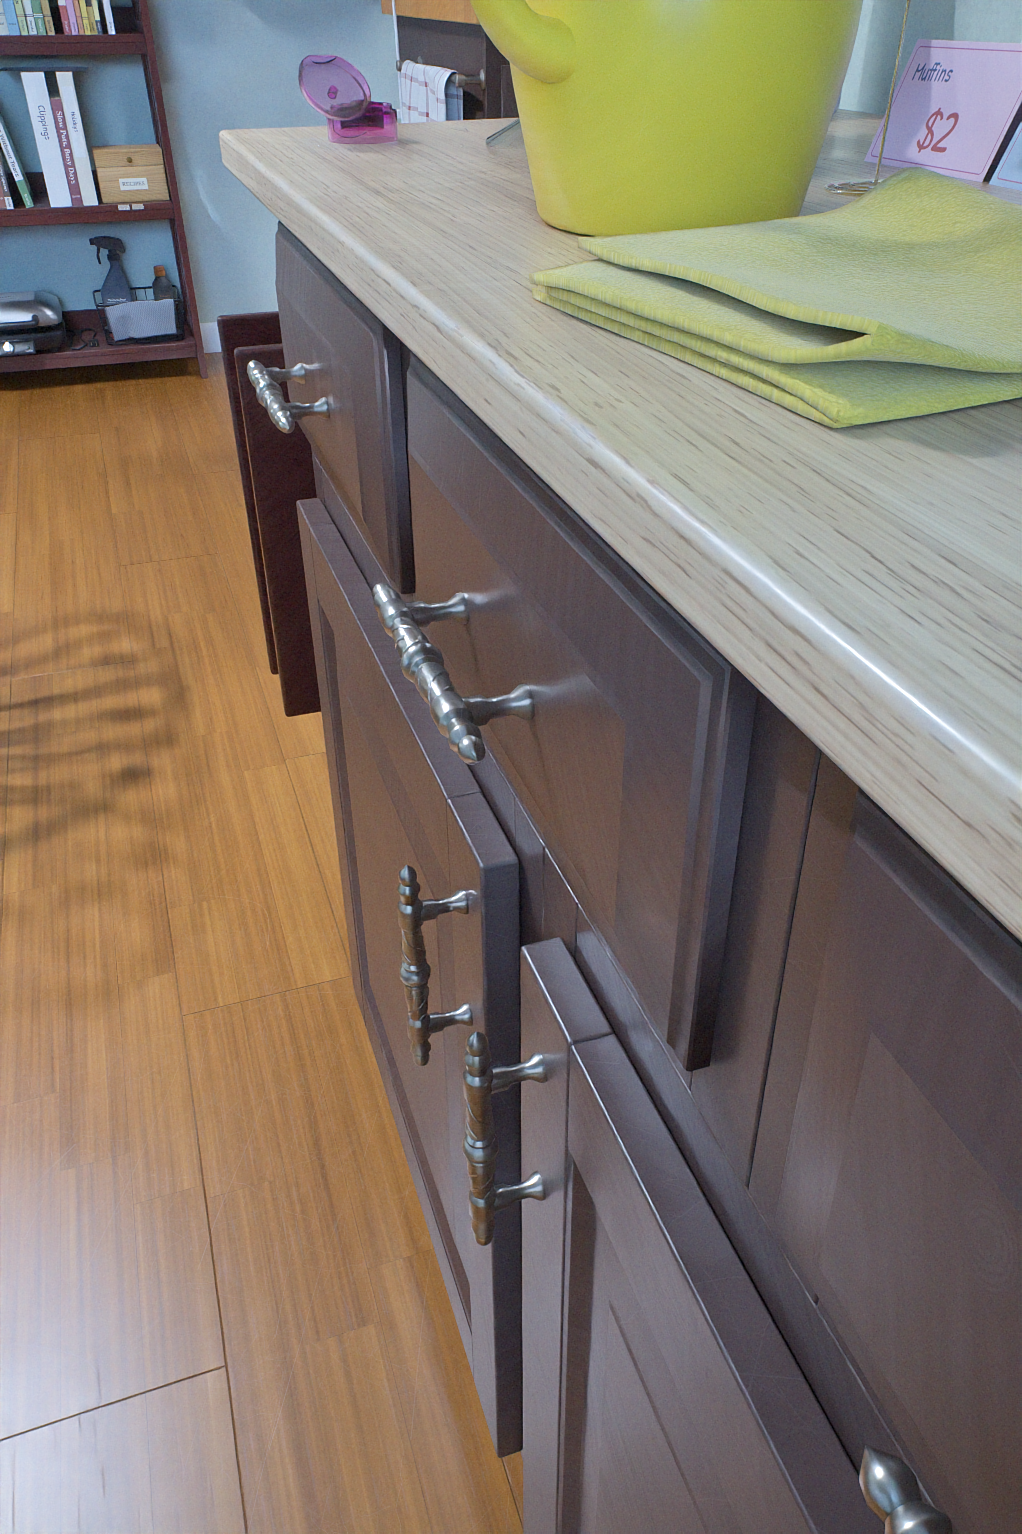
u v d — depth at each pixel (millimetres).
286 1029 1273
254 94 3319
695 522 218
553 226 466
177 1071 1226
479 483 416
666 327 304
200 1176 1119
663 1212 367
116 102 3230
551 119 432
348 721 849
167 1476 899
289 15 3249
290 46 3287
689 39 394
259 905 1446
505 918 532
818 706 185
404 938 554
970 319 288
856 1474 305
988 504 220
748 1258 352
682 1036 341
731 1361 329
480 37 1930
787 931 287
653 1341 416
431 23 2159
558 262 414
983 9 723
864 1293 241
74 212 3080
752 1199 341
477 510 417
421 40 2236
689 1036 339
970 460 240
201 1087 1208
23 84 2916
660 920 328
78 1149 1147
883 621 181
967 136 556
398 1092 987
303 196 546
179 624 2089
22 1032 1276
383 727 692
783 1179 293
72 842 1558
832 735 183
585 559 337
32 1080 1220
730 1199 357
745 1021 320
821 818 260
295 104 3362
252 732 1783
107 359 3291
